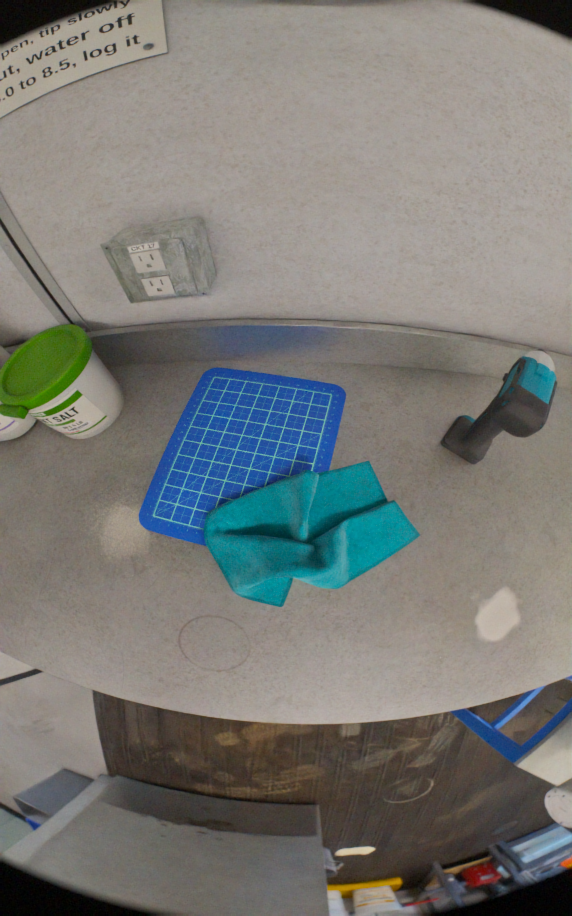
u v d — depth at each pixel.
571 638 0.285
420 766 0.687
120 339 0.419
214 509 0.374
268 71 0.070
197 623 0.323
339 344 0.435
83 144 0.119
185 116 0.116
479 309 0.358
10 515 0.373
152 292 0.295
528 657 0.282
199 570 0.352
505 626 0.308
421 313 0.385
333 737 0.807
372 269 0.319
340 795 0.621
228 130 0.139
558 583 0.327
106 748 0.702
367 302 0.377
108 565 0.350
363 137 0.145
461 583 0.340
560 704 0.742
